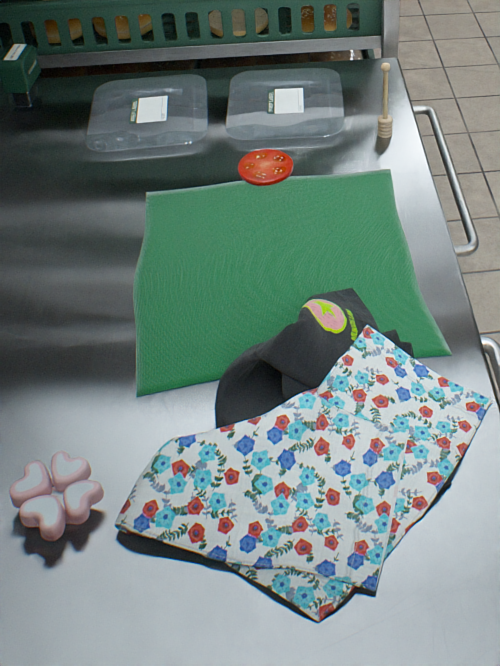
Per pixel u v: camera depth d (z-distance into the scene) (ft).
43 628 1.918
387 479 2.244
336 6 4.295
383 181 3.400
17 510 2.168
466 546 2.125
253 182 3.352
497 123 9.027
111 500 2.206
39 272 2.922
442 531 2.159
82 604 1.970
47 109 3.792
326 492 2.206
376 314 2.798
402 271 2.971
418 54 10.243
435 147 8.639
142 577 2.032
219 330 2.722
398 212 3.248
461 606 1.994
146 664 1.861
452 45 10.450
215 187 3.343
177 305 2.807
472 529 2.165
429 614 1.976
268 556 2.059
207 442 2.227
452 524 2.176
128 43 4.237
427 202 3.302
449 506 2.220
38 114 3.757
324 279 2.932
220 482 2.173
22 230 3.103
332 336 2.487
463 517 2.194
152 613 1.959
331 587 2.001
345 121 3.763
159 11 4.160
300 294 2.869
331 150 3.578
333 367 2.426
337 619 1.962
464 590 2.028
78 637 1.904
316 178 3.407
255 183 3.352
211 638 1.915
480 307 6.790
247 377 2.495
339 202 3.284
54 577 2.022
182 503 2.137
